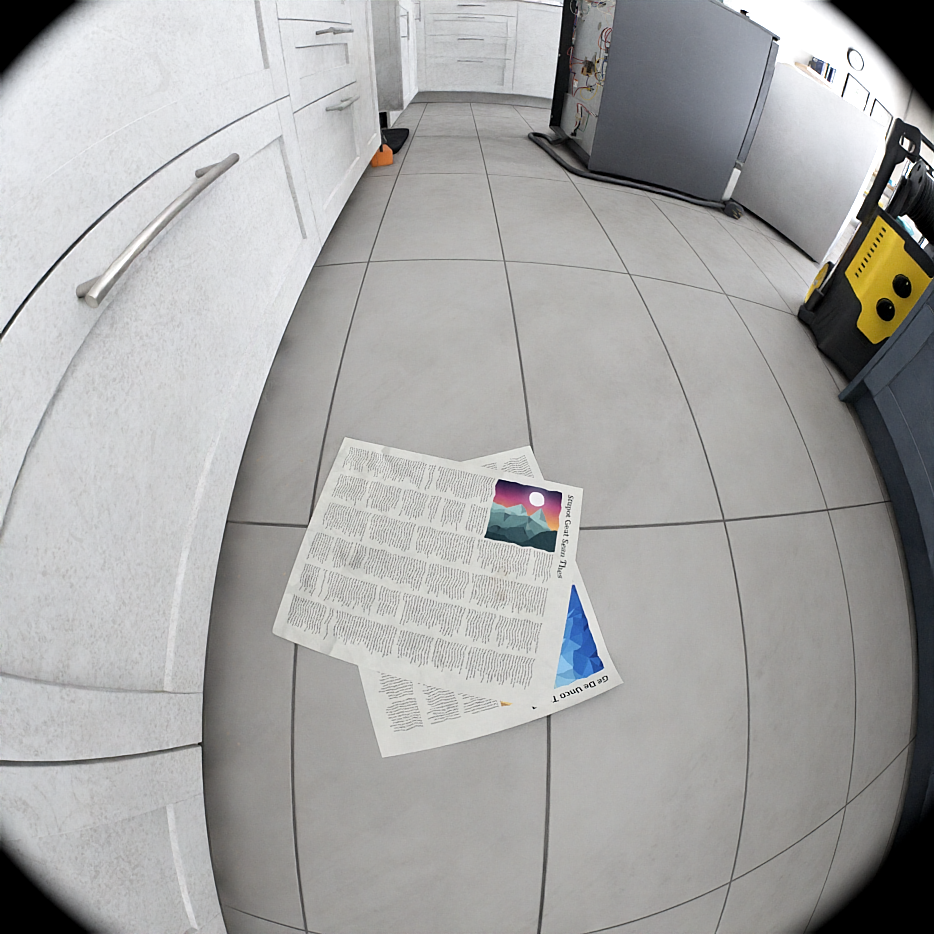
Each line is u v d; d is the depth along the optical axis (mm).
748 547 469
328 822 304
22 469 130
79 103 82
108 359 206
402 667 407
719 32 441
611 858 270
